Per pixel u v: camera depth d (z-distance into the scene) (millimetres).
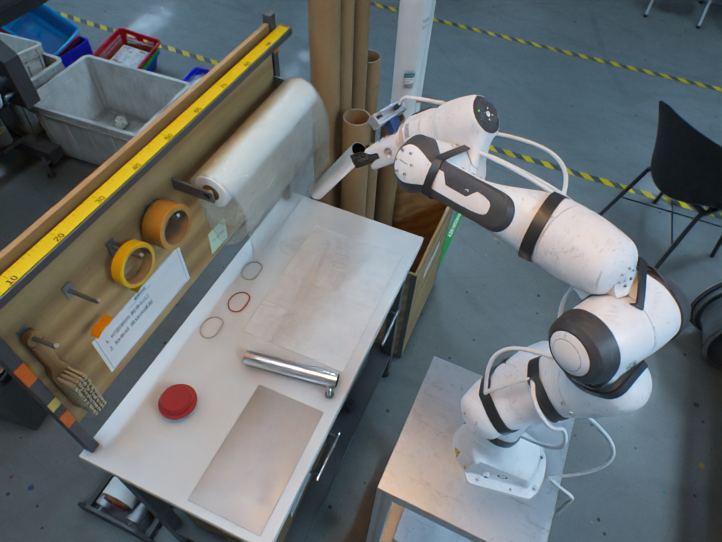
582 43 4316
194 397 1330
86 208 952
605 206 3171
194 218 1330
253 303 1548
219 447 1288
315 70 1552
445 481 1276
